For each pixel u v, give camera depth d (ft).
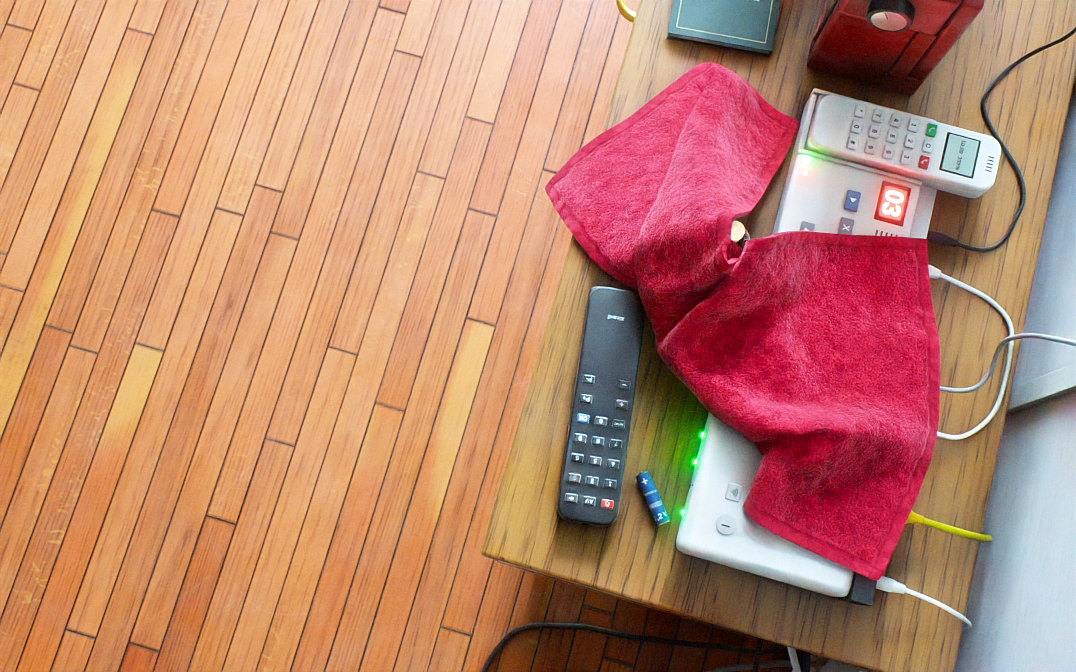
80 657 4.827
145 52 5.378
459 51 5.379
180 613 4.863
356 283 5.154
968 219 3.329
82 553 4.914
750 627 3.098
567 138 5.292
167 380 5.065
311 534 4.930
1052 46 3.438
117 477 4.980
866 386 3.076
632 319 3.196
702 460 3.062
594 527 3.152
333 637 4.844
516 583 4.887
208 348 5.094
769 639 3.097
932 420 3.060
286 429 5.021
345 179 5.252
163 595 4.878
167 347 5.095
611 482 3.099
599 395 3.153
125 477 4.979
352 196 5.236
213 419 5.030
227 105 5.326
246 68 5.363
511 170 5.269
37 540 4.925
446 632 4.847
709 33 3.405
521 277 5.159
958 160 3.204
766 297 3.024
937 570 3.128
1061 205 3.441
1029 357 3.359
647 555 3.137
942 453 3.193
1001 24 3.453
